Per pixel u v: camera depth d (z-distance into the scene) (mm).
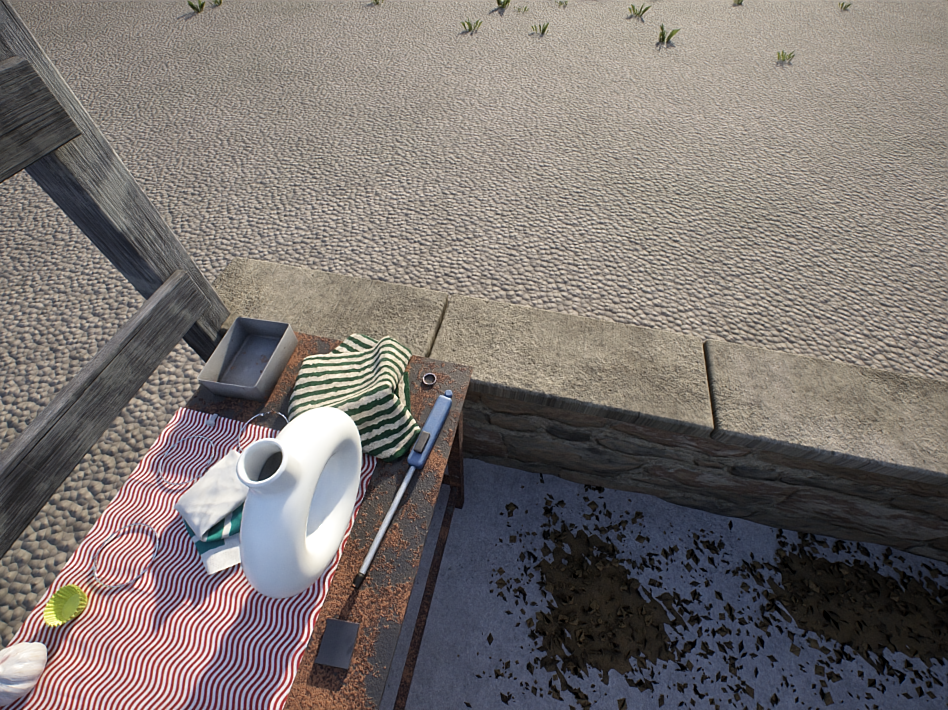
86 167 594
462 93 2890
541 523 1146
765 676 941
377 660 404
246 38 3592
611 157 2370
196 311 819
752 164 2342
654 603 1029
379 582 445
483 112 2709
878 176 2286
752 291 1716
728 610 1020
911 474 746
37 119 506
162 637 412
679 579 1063
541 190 2156
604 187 2179
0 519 549
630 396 825
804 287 1734
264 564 327
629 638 979
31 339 1536
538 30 3756
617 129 2581
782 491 990
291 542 336
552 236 1925
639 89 2964
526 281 1741
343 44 3496
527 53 3387
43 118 512
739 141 2507
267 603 431
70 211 641
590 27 3827
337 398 538
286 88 2932
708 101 2855
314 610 428
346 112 2699
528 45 3506
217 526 458
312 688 390
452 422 562
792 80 3116
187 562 454
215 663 400
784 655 965
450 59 3290
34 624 416
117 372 678
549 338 913
